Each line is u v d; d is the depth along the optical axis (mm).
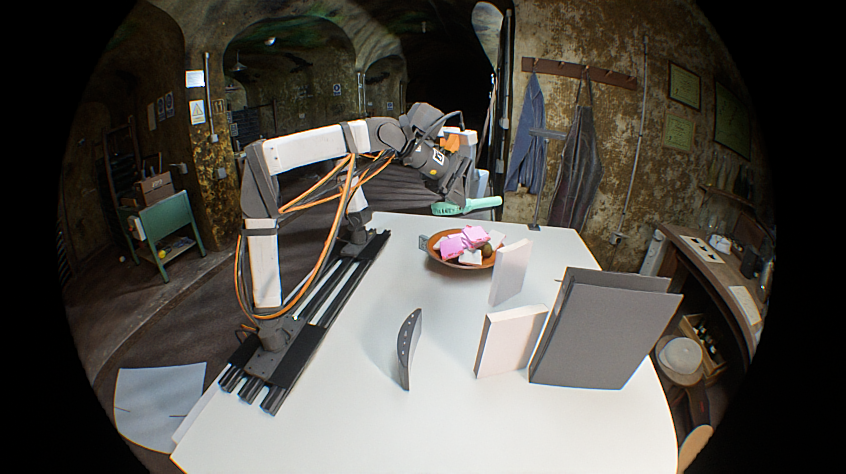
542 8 1255
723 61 739
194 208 2130
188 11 1140
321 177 4839
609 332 396
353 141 430
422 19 3823
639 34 1106
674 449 236
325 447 384
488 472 341
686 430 623
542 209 1852
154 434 646
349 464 358
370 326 690
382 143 457
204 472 258
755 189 1051
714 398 663
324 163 4975
